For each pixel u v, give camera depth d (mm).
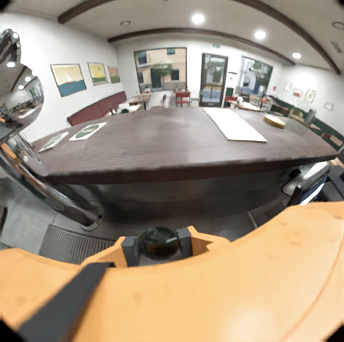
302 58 1205
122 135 212
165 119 262
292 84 2381
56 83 851
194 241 61
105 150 175
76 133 263
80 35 844
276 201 278
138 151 166
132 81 3239
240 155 150
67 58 859
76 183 156
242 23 1022
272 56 2196
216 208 303
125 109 1498
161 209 311
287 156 147
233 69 2966
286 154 150
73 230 238
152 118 273
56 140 236
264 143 176
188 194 303
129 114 324
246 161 143
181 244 62
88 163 151
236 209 293
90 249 191
